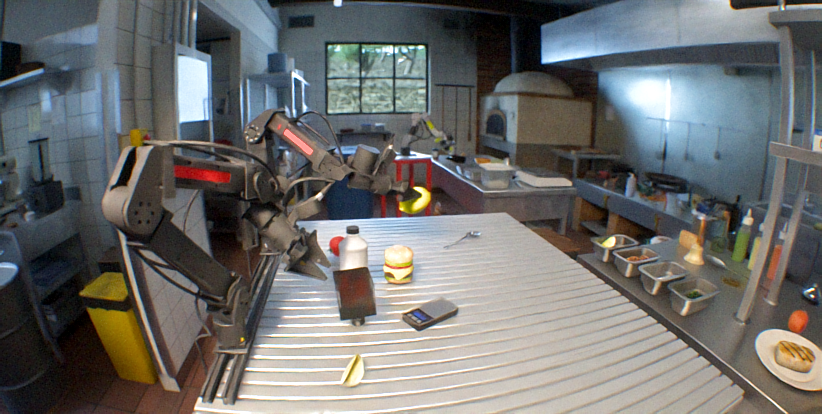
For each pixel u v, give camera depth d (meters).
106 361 1.563
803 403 0.255
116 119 1.140
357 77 5.248
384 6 4.893
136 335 1.399
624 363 0.536
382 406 0.504
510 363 0.596
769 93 1.664
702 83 2.430
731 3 0.545
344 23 4.894
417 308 0.770
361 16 4.896
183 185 0.469
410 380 0.574
